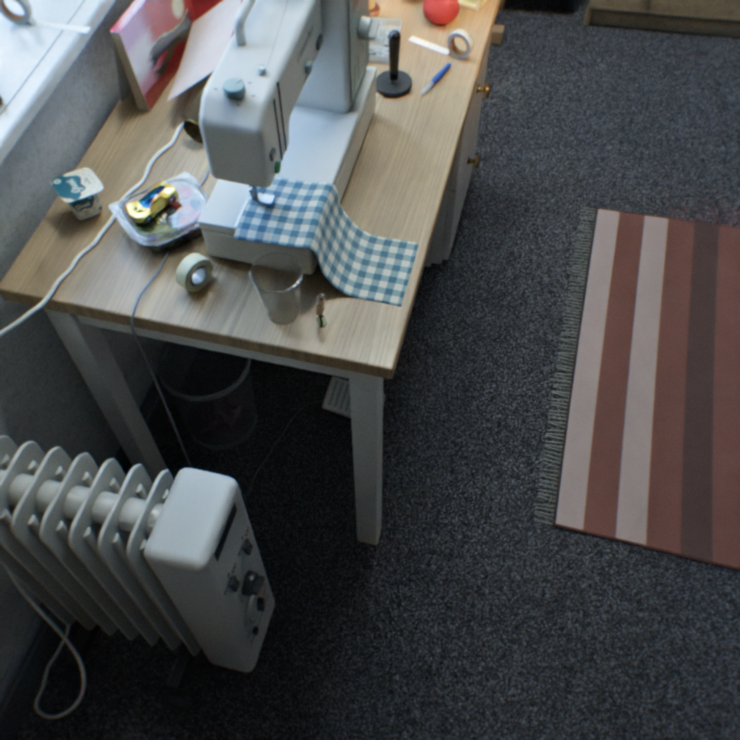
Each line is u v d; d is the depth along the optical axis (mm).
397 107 1425
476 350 2037
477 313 2110
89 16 1301
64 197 1230
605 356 2013
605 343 2036
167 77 1456
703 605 1674
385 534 1764
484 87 1892
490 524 1773
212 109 1005
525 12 2826
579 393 1953
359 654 1623
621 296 2120
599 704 1571
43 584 1340
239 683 1598
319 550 1744
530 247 2232
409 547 1749
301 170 1216
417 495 1814
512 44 2735
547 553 1739
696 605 1678
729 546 1737
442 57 1499
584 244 2232
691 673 1602
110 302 1186
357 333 1149
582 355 2016
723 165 2391
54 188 1242
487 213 2307
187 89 1457
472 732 1544
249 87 1008
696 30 2721
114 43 1336
